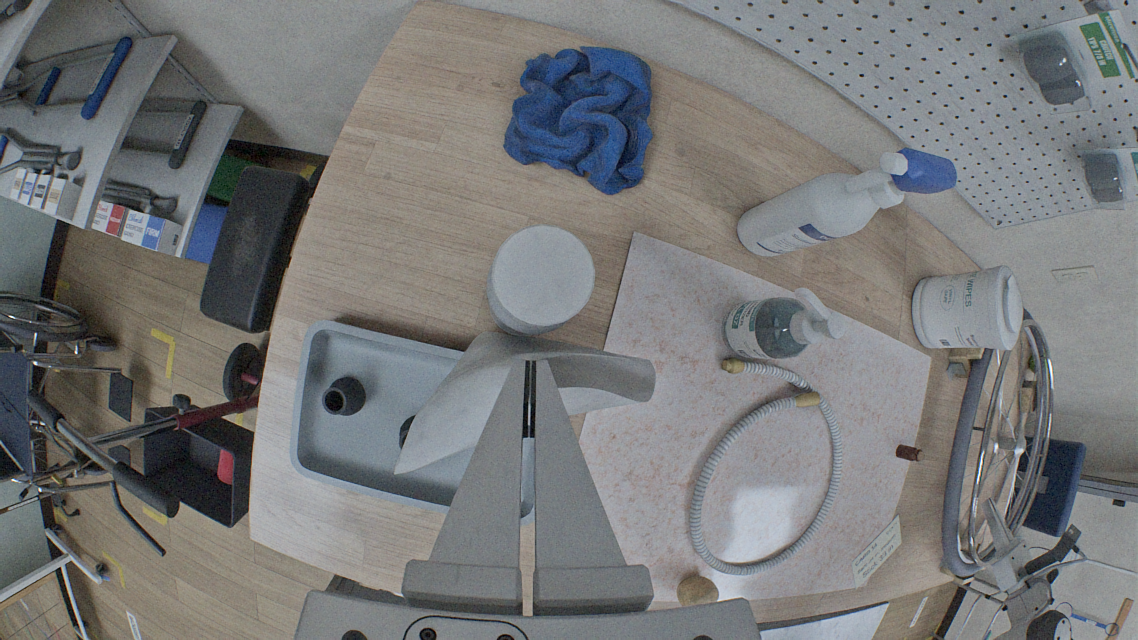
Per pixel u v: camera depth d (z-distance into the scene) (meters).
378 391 0.384
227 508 0.599
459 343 0.406
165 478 0.553
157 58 0.380
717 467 0.456
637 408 0.438
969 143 0.333
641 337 0.440
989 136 0.299
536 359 0.192
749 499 0.465
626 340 0.437
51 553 0.625
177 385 1.015
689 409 0.450
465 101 0.410
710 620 0.079
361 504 0.379
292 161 1.125
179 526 0.979
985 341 0.408
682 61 0.458
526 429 0.171
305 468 0.342
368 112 0.388
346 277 0.383
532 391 0.172
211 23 0.401
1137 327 0.350
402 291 0.395
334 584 0.522
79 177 0.343
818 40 0.318
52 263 0.771
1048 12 0.106
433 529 0.394
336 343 0.375
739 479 0.462
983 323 0.399
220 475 0.641
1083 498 1.093
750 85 0.460
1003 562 0.377
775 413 0.473
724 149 0.470
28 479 0.431
